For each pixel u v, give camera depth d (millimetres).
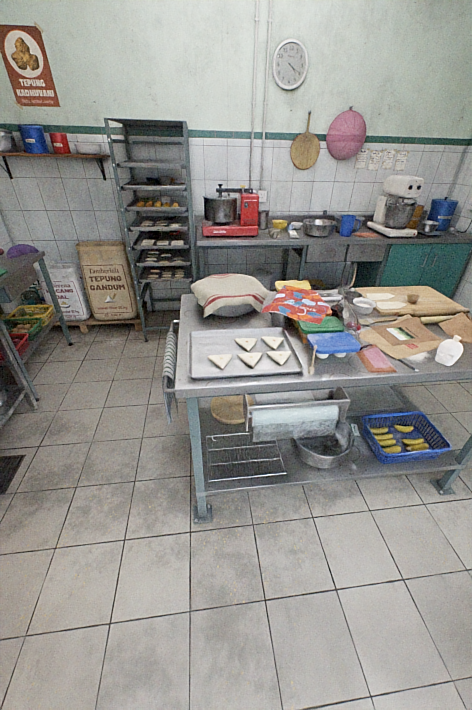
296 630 1140
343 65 2347
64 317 2805
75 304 2740
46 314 2340
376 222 2823
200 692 1005
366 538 1417
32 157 2430
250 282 1425
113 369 2438
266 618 1167
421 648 1107
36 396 2101
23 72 2151
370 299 1438
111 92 2269
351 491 1611
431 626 1159
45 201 2611
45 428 1919
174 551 1353
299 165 2679
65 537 1391
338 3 2152
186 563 1315
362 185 2856
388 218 2605
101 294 2707
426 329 1302
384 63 2371
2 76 2150
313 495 1587
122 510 1500
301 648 1099
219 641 1110
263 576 1282
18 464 1720
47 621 1146
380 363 1089
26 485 1598
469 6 2246
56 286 2636
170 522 1457
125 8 2040
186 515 1486
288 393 1896
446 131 2689
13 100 2227
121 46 2139
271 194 2802
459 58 2411
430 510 1534
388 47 2320
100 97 2277
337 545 1389
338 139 2621
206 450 1540
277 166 2680
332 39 2255
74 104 2281
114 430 1918
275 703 989
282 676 1040
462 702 1000
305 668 1057
